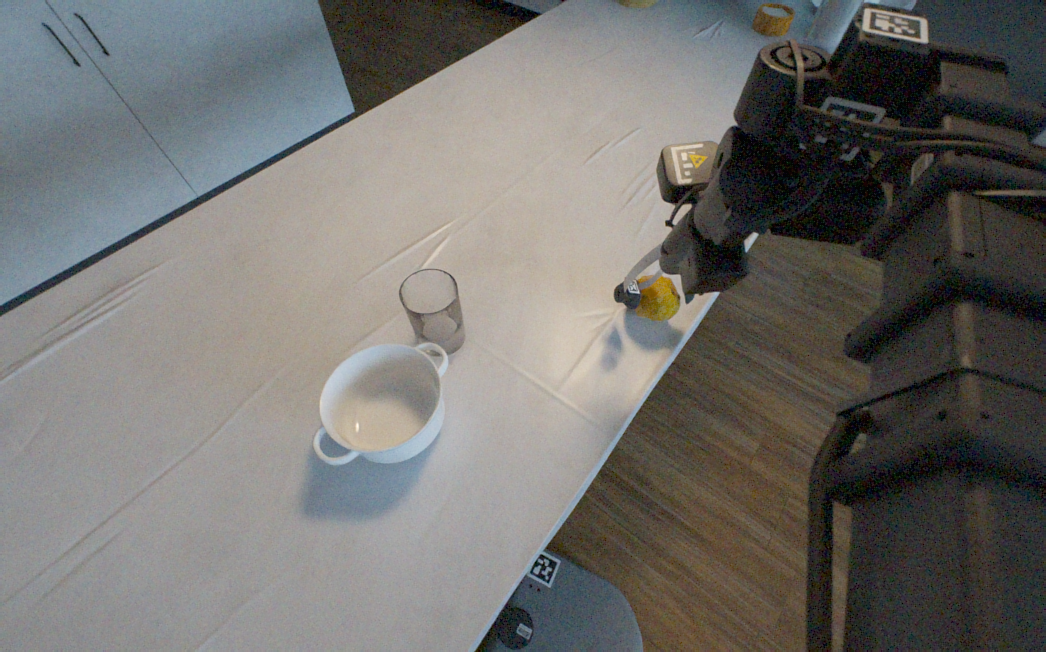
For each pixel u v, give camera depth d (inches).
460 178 30.04
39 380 21.19
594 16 44.37
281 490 18.58
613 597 37.09
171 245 26.18
